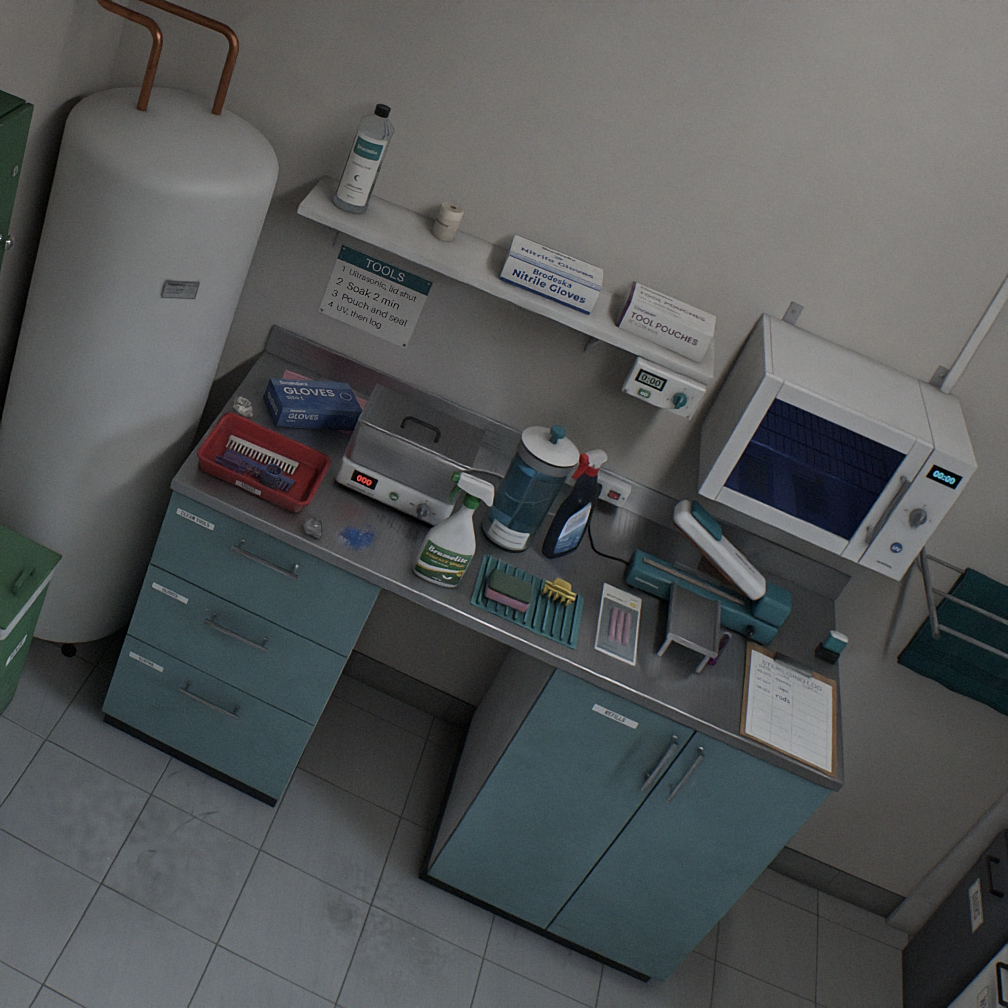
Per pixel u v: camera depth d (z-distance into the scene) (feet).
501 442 10.241
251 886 9.744
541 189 9.301
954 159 7.975
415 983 9.267
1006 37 7.529
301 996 9.001
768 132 8.449
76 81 9.711
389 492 9.271
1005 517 8.745
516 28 8.899
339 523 9.099
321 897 9.784
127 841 9.865
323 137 9.851
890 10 7.791
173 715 10.165
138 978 8.871
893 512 8.116
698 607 8.827
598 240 9.275
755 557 9.706
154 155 8.744
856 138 8.208
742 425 8.339
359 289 10.240
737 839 8.436
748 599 9.040
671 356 8.747
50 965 8.815
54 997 8.606
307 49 9.611
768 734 8.114
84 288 9.228
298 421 9.923
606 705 8.437
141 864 9.711
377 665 11.718
